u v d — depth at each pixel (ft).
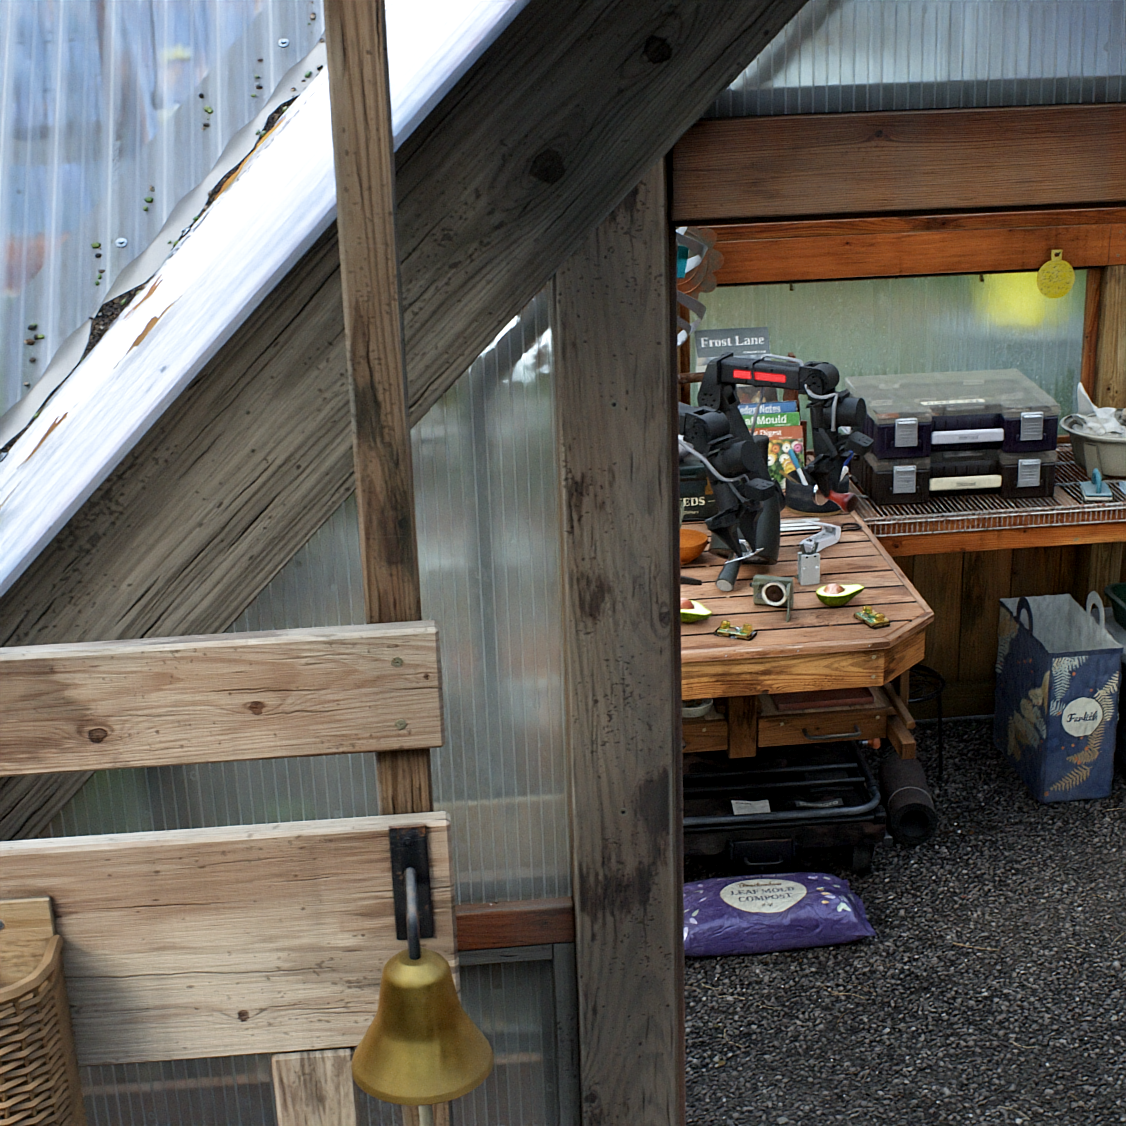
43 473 5.717
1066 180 4.778
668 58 4.523
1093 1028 12.569
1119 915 13.921
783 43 4.637
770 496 12.010
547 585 5.056
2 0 9.067
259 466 4.767
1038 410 14.553
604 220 4.641
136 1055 4.462
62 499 4.714
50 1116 4.264
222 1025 4.456
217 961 4.397
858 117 4.677
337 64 3.810
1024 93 4.733
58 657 4.111
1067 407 16.318
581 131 4.563
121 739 4.189
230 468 4.761
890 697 13.123
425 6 6.118
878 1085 12.088
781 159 4.695
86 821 5.161
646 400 4.804
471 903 5.355
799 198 4.731
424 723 4.243
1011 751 16.237
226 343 4.655
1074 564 16.894
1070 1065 12.197
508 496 4.962
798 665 12.217
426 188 4.574
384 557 4.170
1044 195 4.786
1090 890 14.272
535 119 4.543
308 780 5.181
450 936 4.431
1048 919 13.910
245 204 6.518
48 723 4.160
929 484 14.690
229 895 4.342
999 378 15.635
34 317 8.317
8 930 4.299
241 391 4.698
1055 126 4.729
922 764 16.403
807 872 14.027
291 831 4.312
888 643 12.167
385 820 4.345
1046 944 13.596
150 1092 5.468
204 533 4.812
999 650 16.364
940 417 14.651
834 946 13.652
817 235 15.379
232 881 4.331
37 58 8.915
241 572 4.856
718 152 4.674
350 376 4.033
